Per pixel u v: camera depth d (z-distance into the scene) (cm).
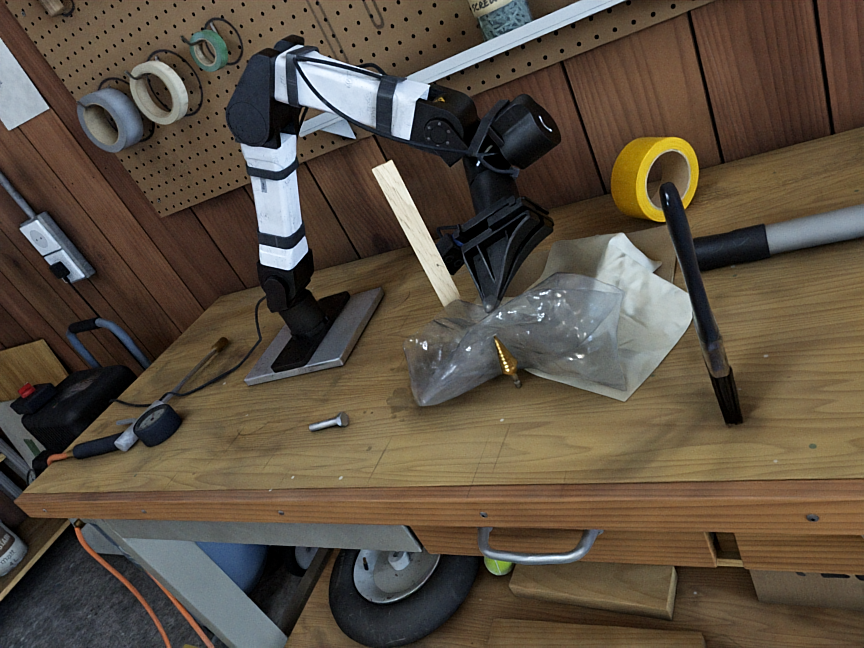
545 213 72.2
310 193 123.0
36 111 134.2
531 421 65.1
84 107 115.1
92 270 161.8
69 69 120.9
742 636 101.8
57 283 172.8
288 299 97.3
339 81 73.5
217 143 119.7
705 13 82.0
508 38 80.7
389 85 72.3
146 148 126.8
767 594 102.9
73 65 119.9
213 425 96.8
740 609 105.3
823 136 86.2
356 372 90.4
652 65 88.0
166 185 131.3
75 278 161.4
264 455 83.0
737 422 53.0
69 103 129.9
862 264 62.3
